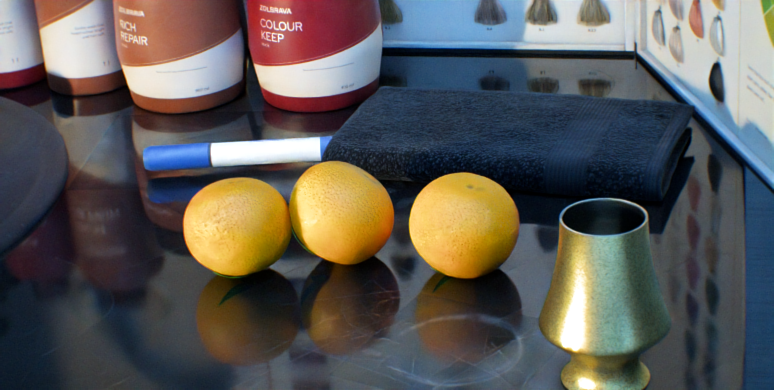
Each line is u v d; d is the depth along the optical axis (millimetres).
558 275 802
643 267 790
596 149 1052
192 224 942
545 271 951
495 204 925
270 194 952
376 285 950
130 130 1208
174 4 1189
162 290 963
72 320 936
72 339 914
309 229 947
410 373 854
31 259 1015
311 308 929
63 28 1260
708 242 970
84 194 1104
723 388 818
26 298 965
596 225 821
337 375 858
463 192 926
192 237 944
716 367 837
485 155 1055
